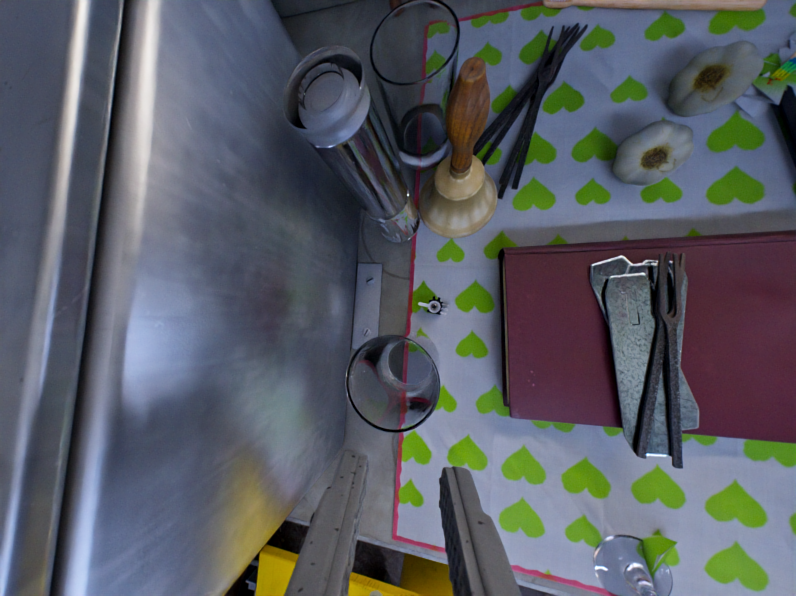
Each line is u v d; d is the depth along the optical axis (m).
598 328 0.227
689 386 0.211
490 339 0.276
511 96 0.287
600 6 0.269
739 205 0.236
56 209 0.076
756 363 0.203
